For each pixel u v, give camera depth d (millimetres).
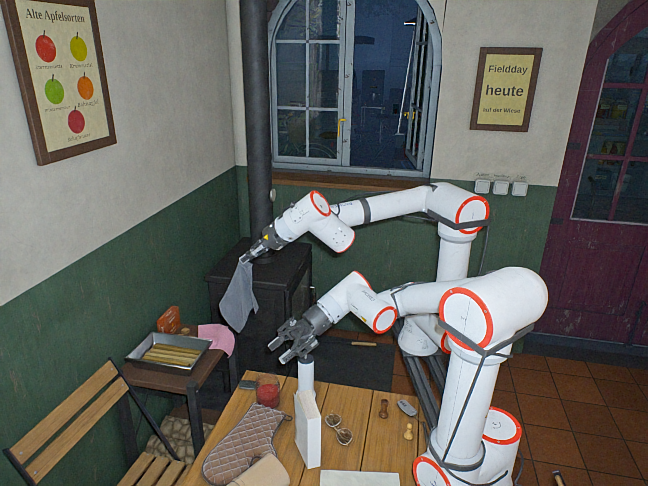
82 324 1657
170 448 1642
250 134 2182
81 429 1385
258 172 2244
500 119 2464
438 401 1503
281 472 1172
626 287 2948
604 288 2975
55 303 1520
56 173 1475
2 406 1353
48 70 1381
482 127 2495
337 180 2848
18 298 1373
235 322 1405
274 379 1593
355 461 1281
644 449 2268
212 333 2088
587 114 2616
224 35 2582
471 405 884
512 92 2403
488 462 1005
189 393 1760
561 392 2640
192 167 2360
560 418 2453
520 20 2292
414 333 1644
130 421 1923
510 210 2649
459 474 945
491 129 2489
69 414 1369
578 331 3114
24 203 1365
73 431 1362
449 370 906
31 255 1408
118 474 1965
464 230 1334
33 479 1227
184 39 2166
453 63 2429
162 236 2134
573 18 2241
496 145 2536
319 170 3091
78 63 1497
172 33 2061
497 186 2573
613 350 3016
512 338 819
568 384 2704
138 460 1635
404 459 1289
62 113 1451
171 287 2260
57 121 1434
